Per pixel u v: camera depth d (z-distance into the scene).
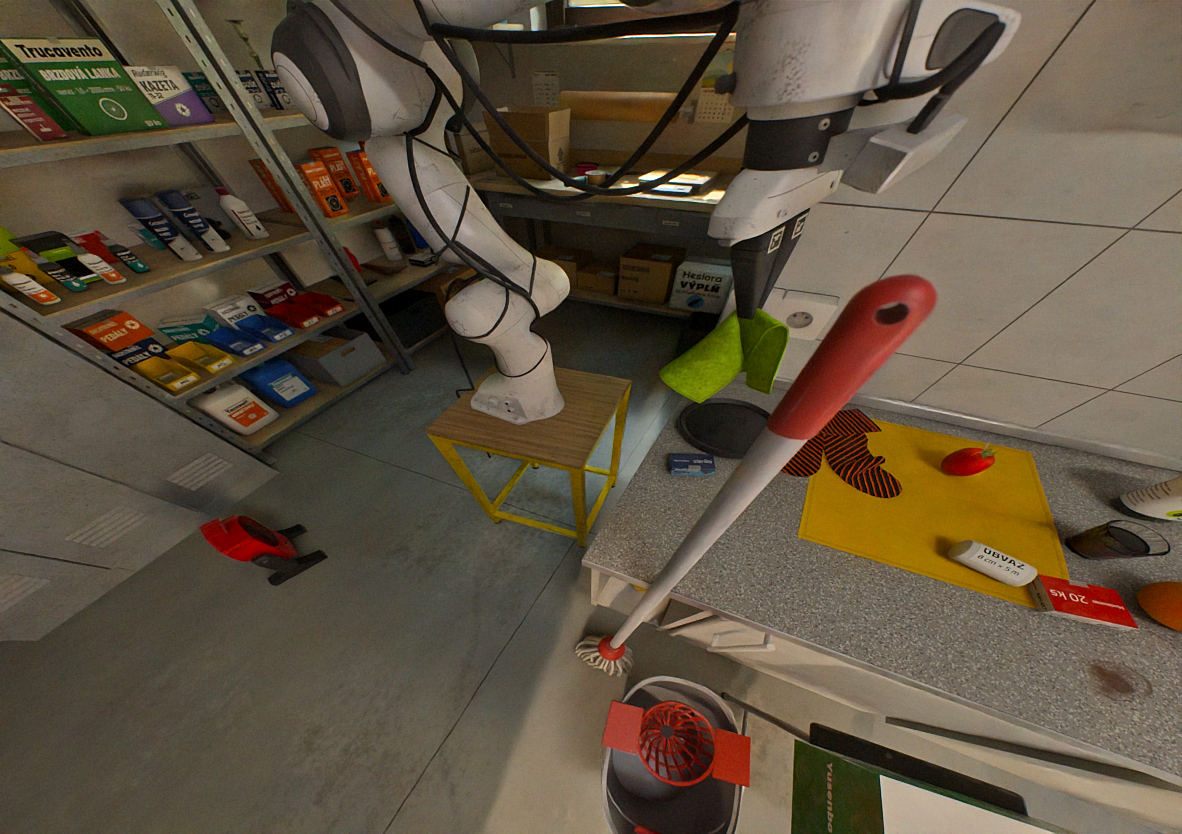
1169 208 0.413
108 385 1.072
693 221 1.733
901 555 0.545
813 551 0.553
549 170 0.361
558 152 1.872
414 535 1.443
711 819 0.788
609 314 2.613
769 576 0.527
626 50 1.722
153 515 1.303
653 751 0.990
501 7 0.304
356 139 0.431
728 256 2.334
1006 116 0.400
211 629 1.216
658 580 0.455
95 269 1.072
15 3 0.984
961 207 0.473
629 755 0.985
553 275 0.646
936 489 0.623
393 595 1.285
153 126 1.033
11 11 0.984
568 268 2.383
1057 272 0.492
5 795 0.949
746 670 1.119
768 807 0.918
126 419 1.137
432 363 2.231
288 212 1.593
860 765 0.507
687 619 0.824
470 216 0.534
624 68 1.776
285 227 1.457
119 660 1.157
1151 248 0.443
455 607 1.255
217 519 1.123
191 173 1.385
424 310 2.091
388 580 1.322
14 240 1.000
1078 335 0.543
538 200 1.897
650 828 0.804
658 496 0.623
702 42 1.598
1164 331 0.503
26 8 0.999
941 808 0.435
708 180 1.708
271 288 1.647
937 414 0.724
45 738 1.027
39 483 1.040
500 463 1.688
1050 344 0.565
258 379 1.594
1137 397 0.583
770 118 0.226
